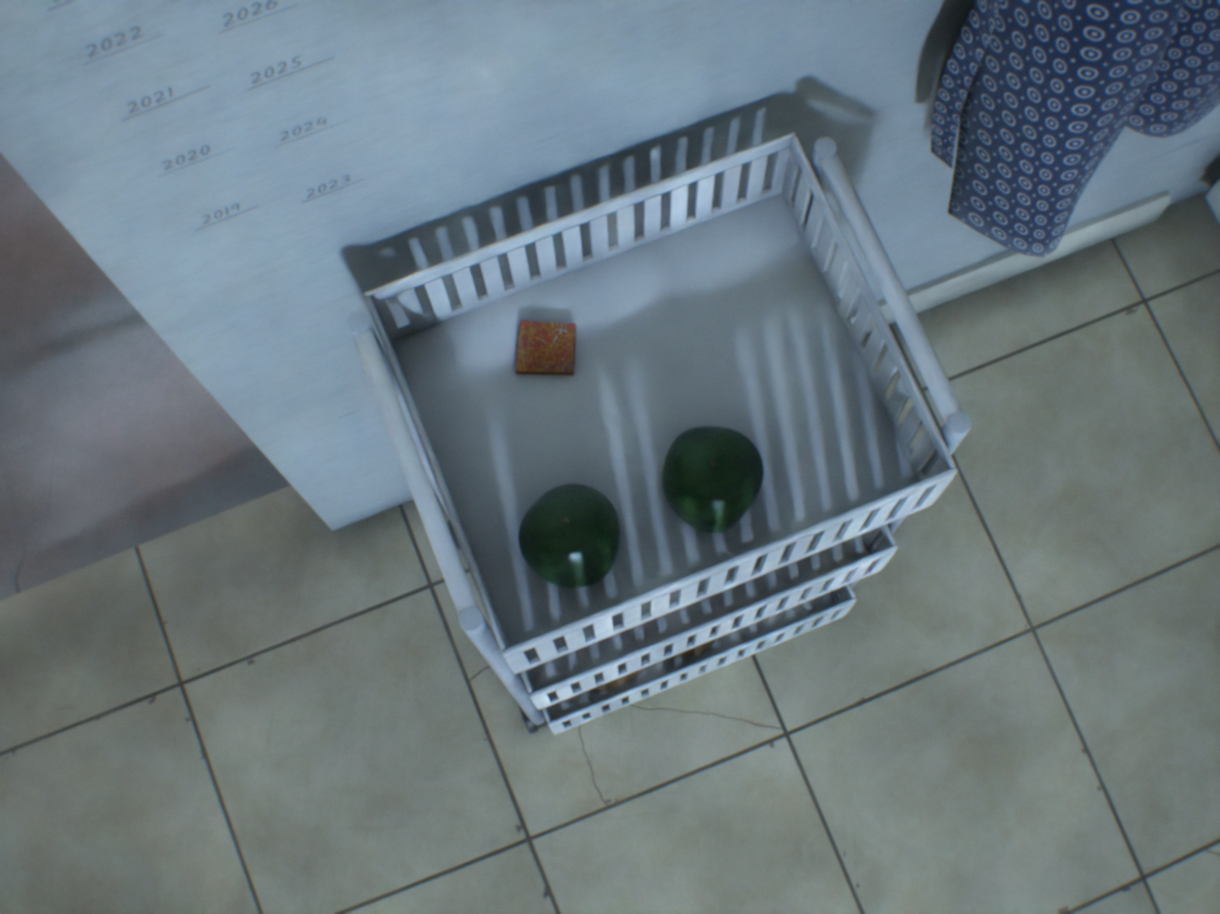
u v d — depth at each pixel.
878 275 1.158
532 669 1.488
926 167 1.529
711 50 1.127
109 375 1.969
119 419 1.953
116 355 1.976
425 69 1.000
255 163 1.025
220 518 1.917
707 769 1.827
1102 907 1.775
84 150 0.926
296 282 1.221
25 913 1.793
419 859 1.805
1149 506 1.900
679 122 1.221
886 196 1.563
